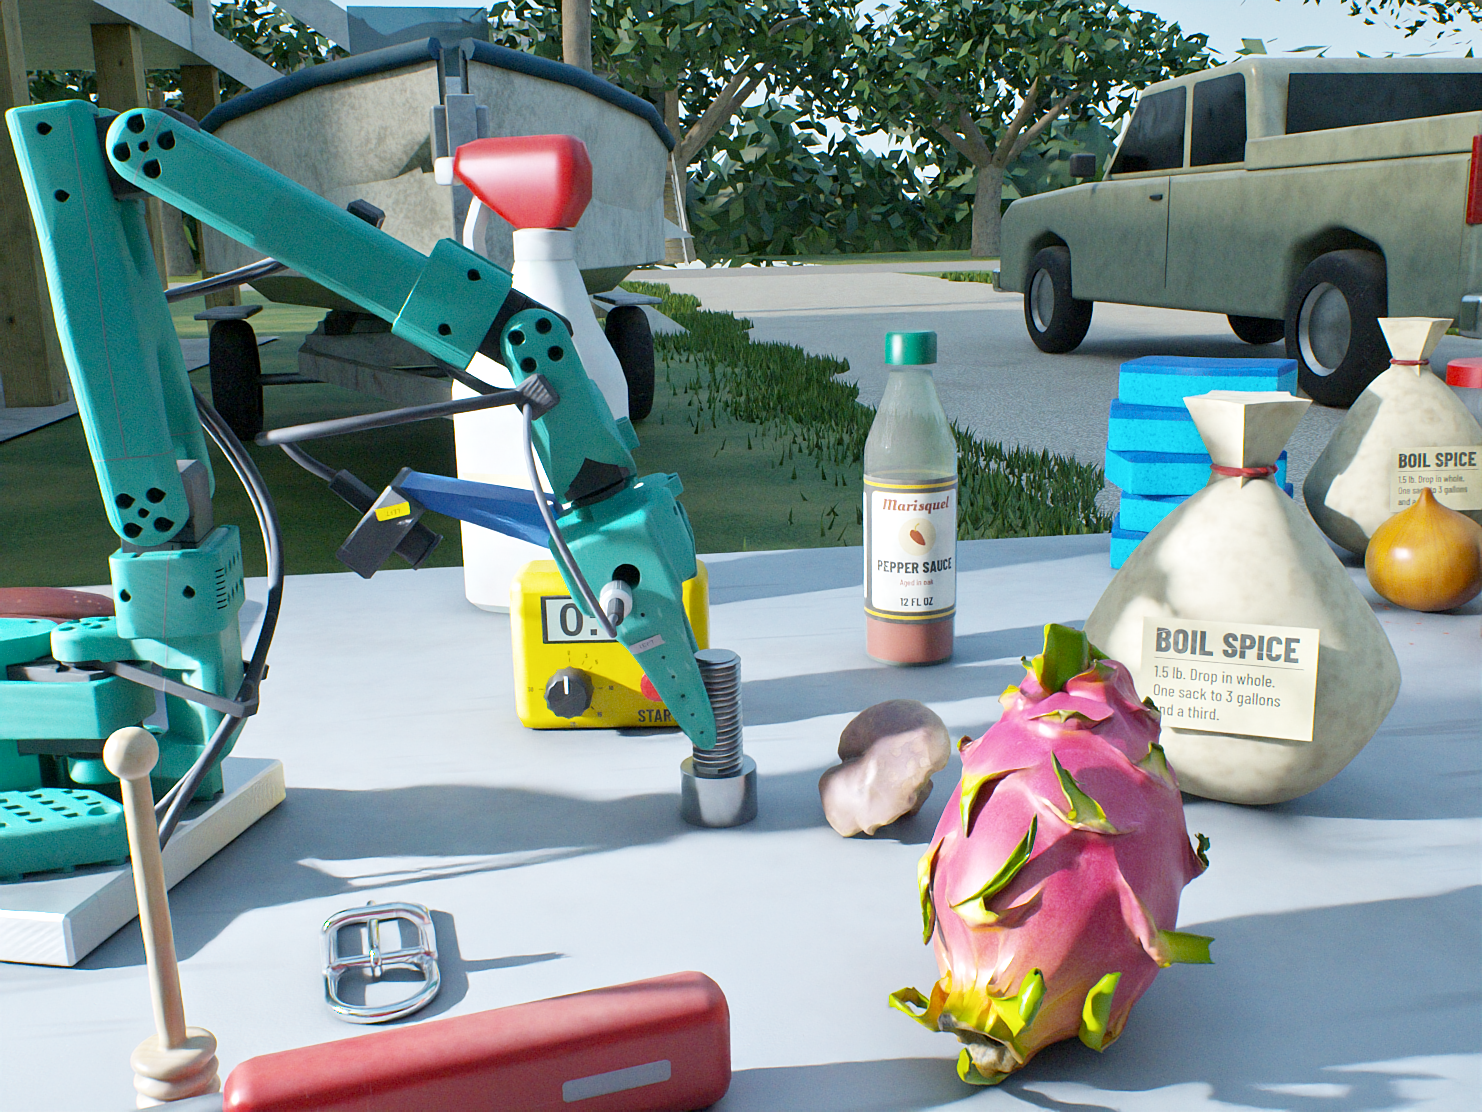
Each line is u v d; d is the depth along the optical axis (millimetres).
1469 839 518
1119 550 929
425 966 437
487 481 839
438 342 472
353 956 437
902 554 720
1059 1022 374
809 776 592
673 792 579
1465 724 635
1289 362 904
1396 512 894
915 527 716
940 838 401
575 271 824
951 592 735
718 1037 362
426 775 604
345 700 705
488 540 848
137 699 504
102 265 450
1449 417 901
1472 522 801
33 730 489
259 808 557
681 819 552
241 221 450
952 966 385
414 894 494
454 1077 339
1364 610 526
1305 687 501
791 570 952
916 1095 373
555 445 485
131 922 479
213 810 525
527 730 656
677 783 588
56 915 444
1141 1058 387
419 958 439
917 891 488
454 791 585
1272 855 509
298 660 774
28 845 467
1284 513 524
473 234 837
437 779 599
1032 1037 371
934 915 395
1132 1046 393
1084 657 424
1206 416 531
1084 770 389
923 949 448
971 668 732
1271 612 514
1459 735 621
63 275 446
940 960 395
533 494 547
